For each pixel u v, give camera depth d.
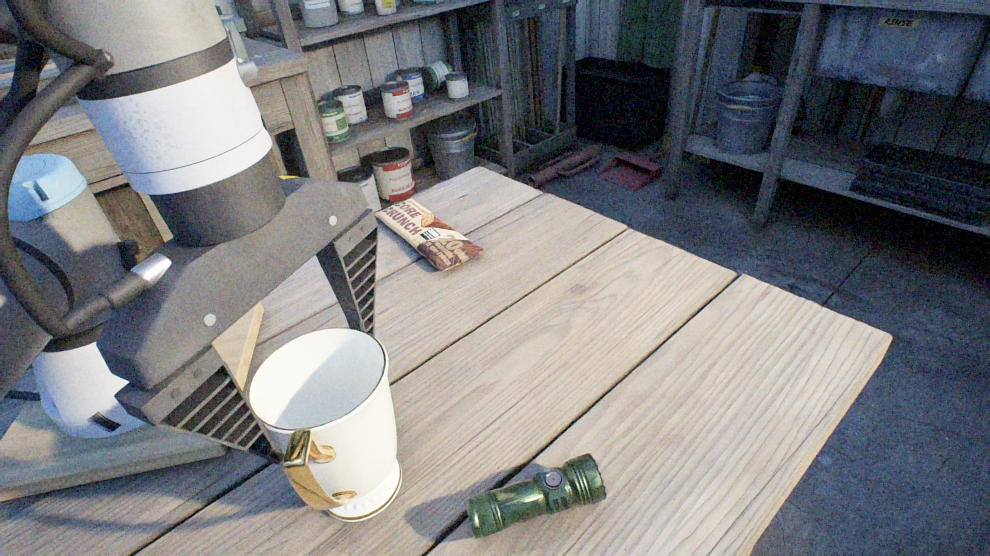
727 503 0.361
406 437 0.427
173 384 0.237
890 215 2.113
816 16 1.634
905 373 1.471
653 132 2.807
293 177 0.296
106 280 0.400
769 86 2.102
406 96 1.995
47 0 0.171
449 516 0.370
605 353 0.485
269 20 1.847
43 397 0.442
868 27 1.589
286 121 1.445
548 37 2.816
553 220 0.684
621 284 0.565
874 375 1.474
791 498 1.210
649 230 2.168
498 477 0.391
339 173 2.118
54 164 0.373
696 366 0.463
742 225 2.141
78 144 1.160
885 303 1.705
